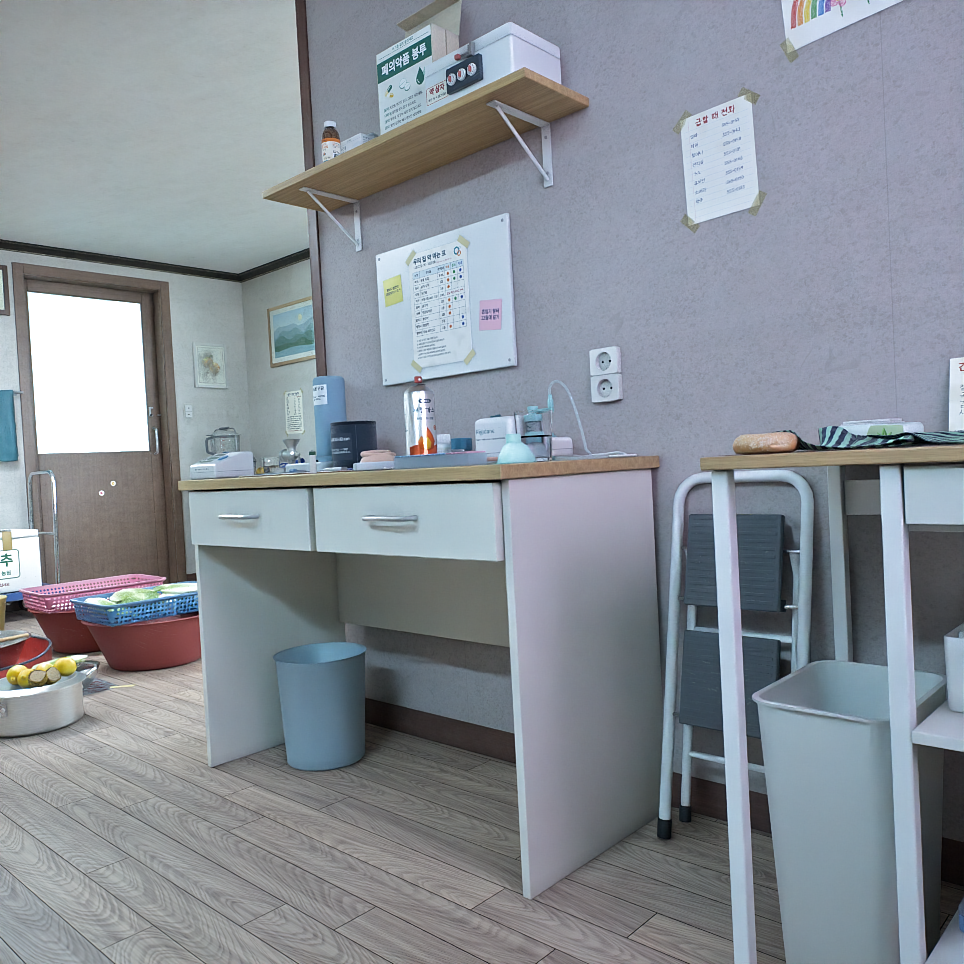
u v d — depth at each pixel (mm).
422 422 1748
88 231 4916
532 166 1915
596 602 1567
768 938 1262
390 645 2351
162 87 3163
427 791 1903
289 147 3811
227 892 1490
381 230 2284
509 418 1748
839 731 1064
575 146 1831
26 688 2570
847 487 1442
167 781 2054
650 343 1729
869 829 1051
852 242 1445
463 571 2081
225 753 2165
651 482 1719
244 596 2216
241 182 4232
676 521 1667
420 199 2173
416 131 1880
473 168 2040
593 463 1553
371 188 2246
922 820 1120
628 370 1768
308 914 1401
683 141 1652
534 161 1844
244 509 1928
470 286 2049
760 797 1614
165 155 3827
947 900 1340
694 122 1633
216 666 2152
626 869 1496
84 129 3500
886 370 1419
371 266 2320
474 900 1417
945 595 1375
